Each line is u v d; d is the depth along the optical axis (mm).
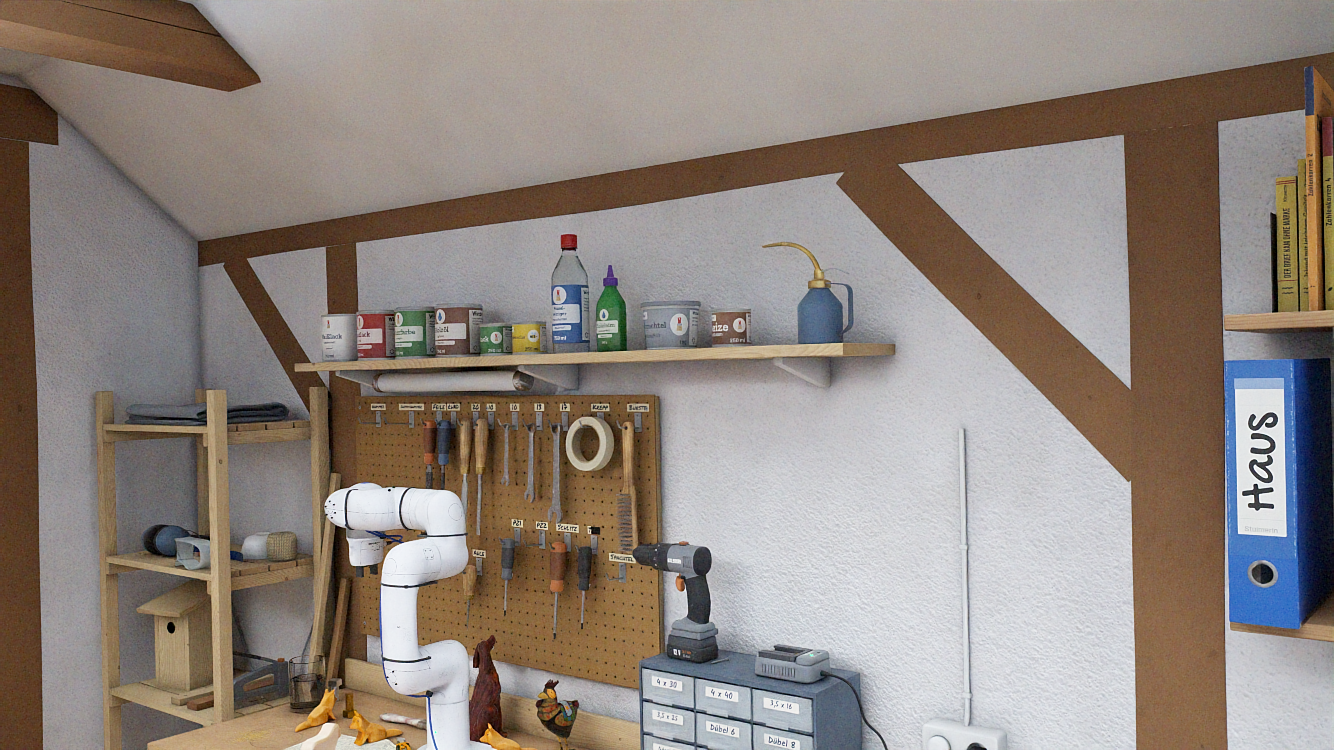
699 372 2242
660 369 2302
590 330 2419
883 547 1999
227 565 2739
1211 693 1670
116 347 3186
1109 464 1756
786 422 2119
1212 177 1657
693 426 2253
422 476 2730
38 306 3023
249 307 3218
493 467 2577
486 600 2599
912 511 1963
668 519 2296
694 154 2228
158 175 3139
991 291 1867
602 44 2079
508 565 2493
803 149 2084
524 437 2513
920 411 1951
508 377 2418
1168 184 1694
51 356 3047
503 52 2198
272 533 2930
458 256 2673
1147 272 1715
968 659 1898
